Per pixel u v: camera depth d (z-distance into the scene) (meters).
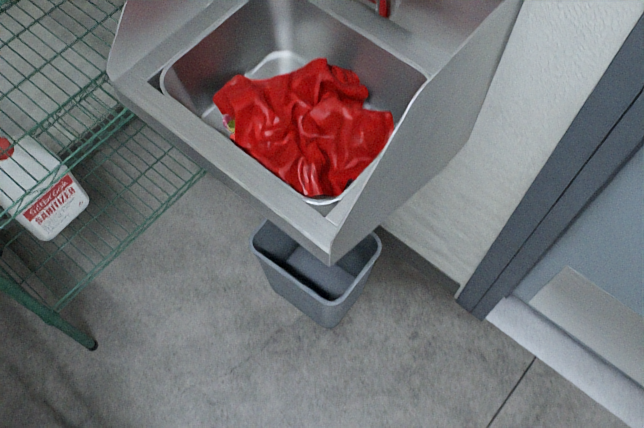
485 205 1.206
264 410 1.517
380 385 1.543
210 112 1.037
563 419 1.506
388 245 1.688
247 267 1.684
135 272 1.678
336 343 1.591
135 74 0.903
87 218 1.752
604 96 0.794
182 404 1.523
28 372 1.559
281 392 1.536
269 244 1.513
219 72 1.011
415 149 0.800
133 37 0.875
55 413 1.514
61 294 1.651
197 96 1.001
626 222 1.117
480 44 0.739
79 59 1.570
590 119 0.839
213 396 1.532
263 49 1.071
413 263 1.660
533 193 1.050
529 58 0.851
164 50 0.923
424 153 0.859
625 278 1.241
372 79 0.993
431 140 0.844
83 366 1.565
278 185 0.820
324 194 0.967
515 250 1.229
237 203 1.772
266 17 1.024
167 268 1.684
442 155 0.974
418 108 0.690
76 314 1.626
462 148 1.118
